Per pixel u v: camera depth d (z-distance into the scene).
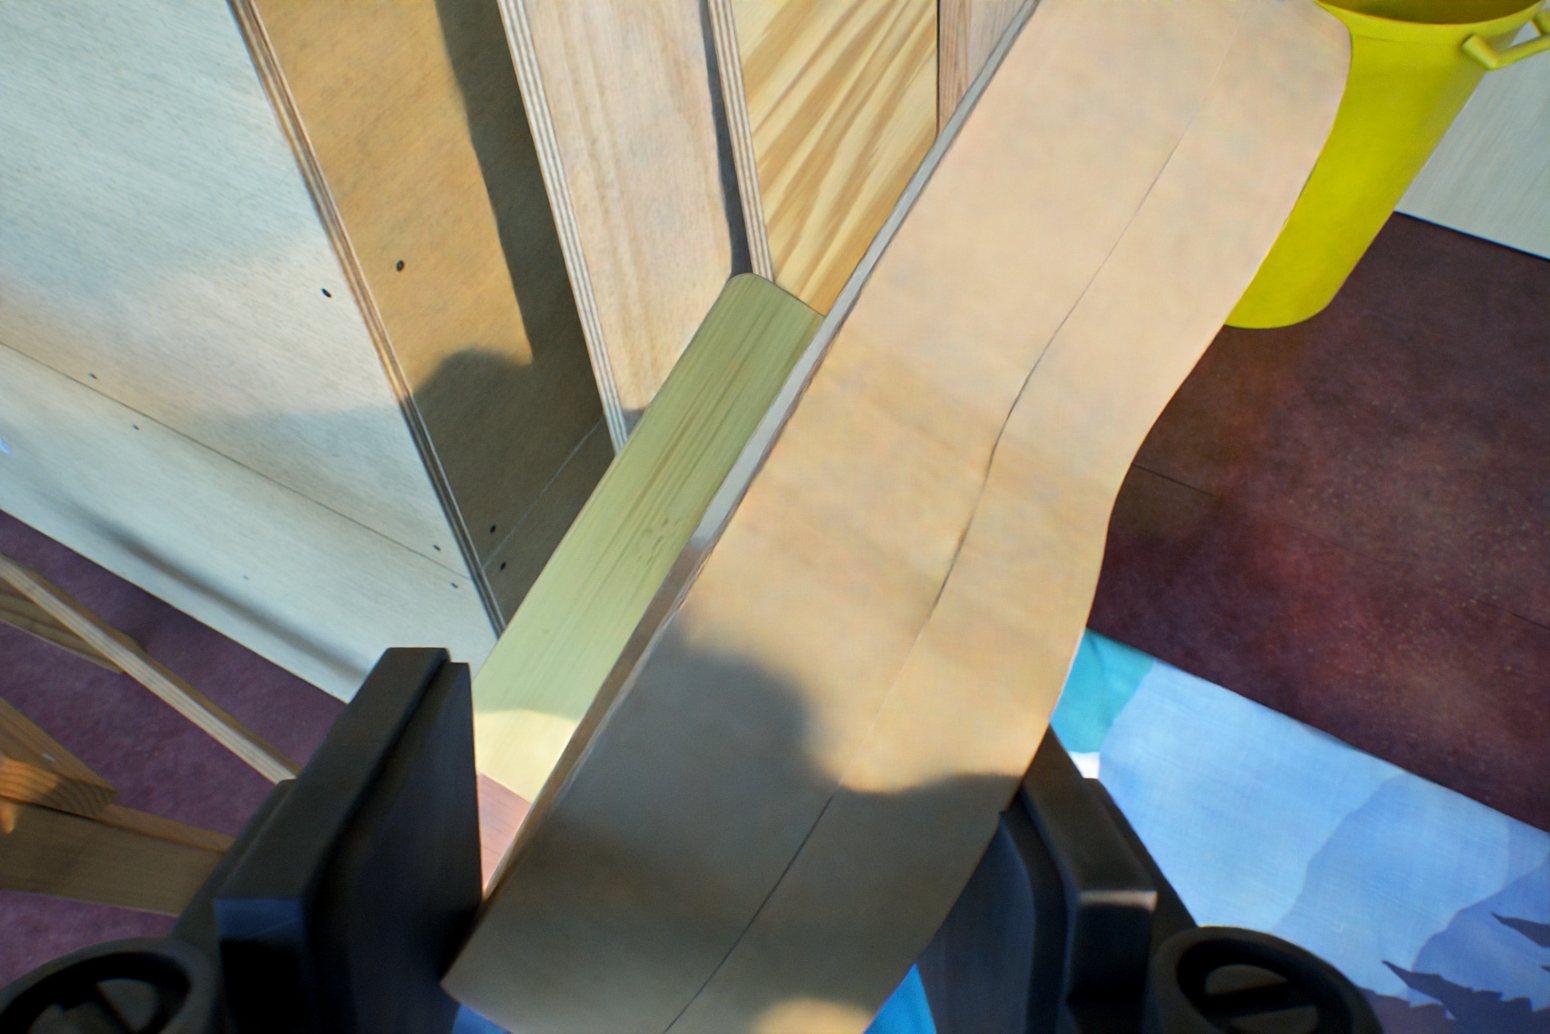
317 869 0.067
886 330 0.093
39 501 1.567
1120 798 0.415
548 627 0.201
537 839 0.077
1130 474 1.824
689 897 0.078
